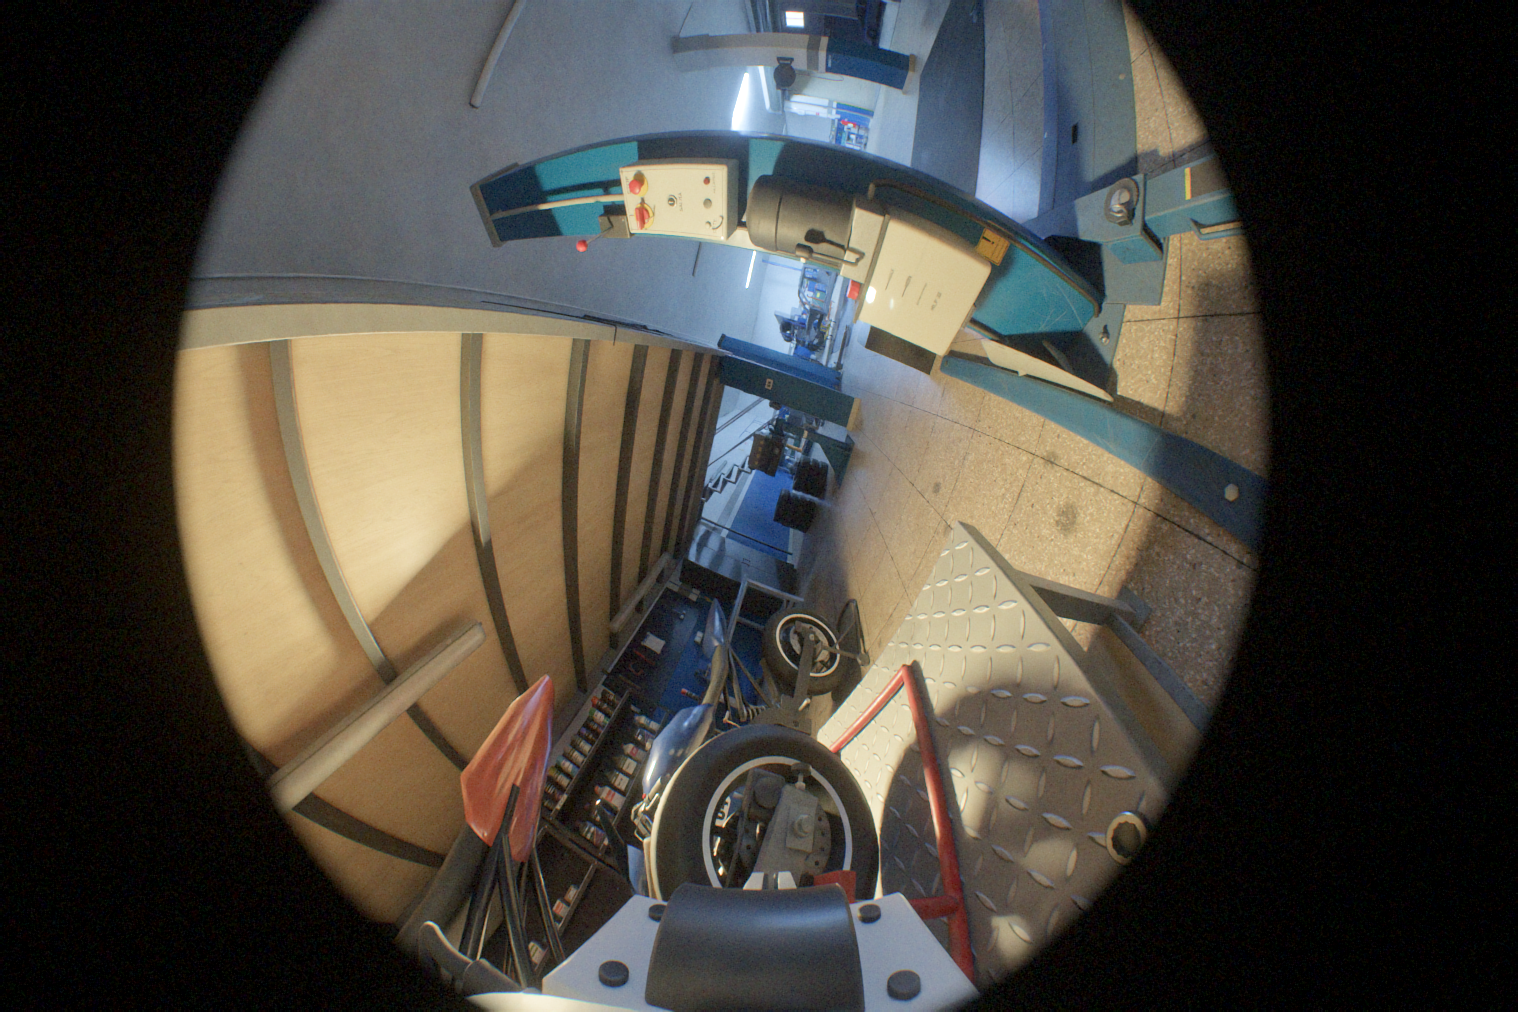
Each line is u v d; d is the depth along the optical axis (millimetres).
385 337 436
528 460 1164
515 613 1190
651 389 2243
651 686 2361
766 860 114
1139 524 183
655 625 3098
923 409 1519
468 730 793
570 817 1044
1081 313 369
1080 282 330
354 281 862
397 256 1138
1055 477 470
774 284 15270
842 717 397
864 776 250
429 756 522
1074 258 394
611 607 2407
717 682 1084
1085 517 338
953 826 94
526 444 1132
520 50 1153
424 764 481
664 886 102
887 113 3738
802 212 497
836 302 9561
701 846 139
